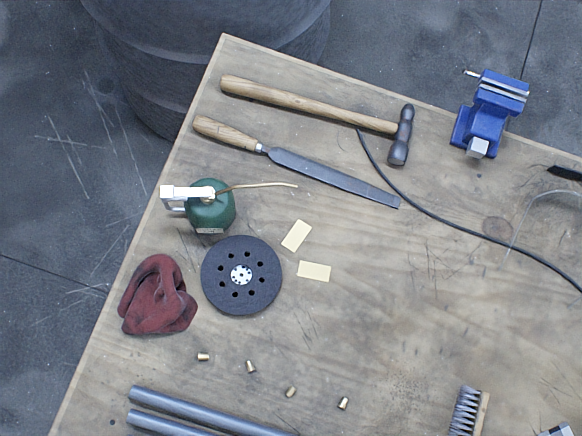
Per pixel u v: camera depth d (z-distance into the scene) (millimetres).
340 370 895
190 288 909
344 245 943
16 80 1821
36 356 1628
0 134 1775
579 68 1974
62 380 1618
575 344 930
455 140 986
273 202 952
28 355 1627
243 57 1011
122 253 1714
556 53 1982
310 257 934
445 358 911
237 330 898
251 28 1203
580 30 2010
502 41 1978
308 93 1003
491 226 968
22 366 1619
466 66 1945
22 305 1658
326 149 981
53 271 1687
